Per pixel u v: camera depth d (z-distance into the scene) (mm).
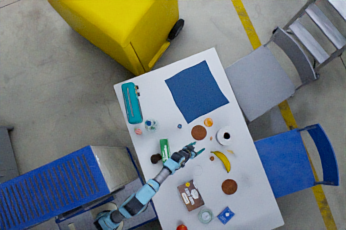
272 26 3574
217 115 2787
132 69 3442
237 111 2762
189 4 3813
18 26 4156
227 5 3726
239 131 2721
